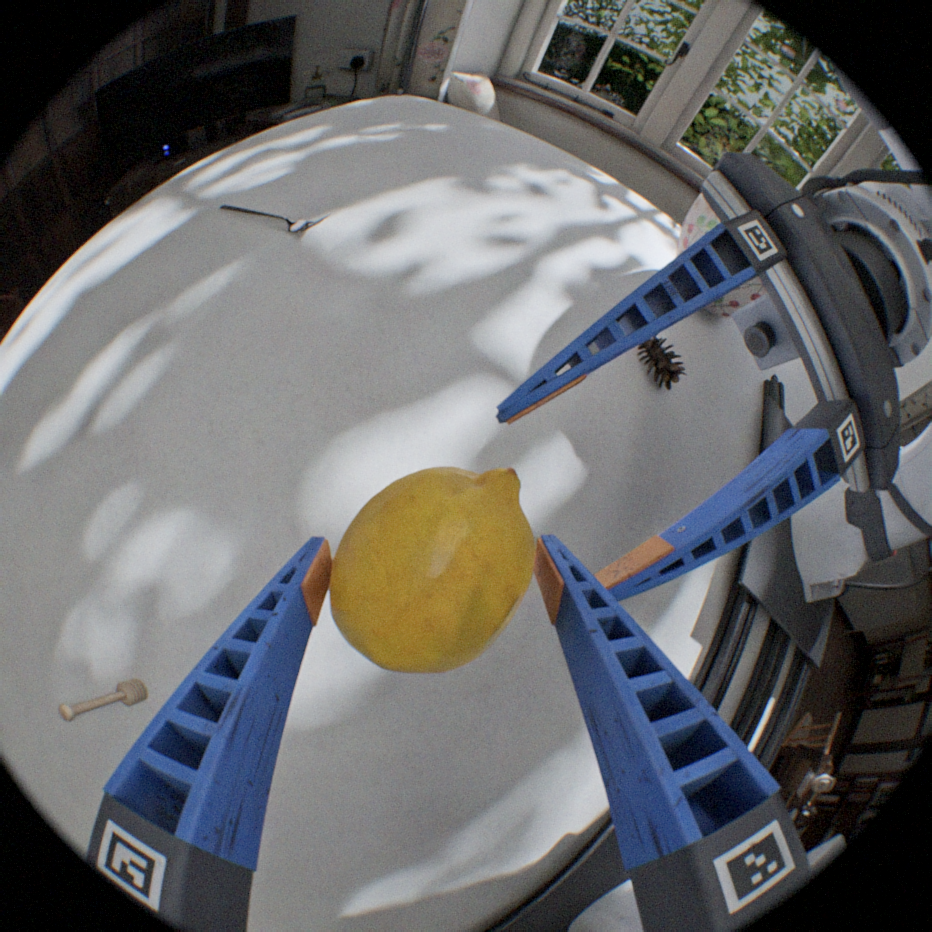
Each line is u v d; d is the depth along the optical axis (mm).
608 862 158
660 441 353
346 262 346
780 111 357
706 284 78
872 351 60
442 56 560
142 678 177
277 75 708
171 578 215
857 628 1156
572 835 197
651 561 89
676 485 339
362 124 494
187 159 791
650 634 281
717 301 418
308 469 269
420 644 80
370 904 133
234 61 526
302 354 300
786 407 461
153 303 283
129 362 258
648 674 57
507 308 366
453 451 299
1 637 105
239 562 235
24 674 108
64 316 247
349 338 315
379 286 342
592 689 60
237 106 764
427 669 85
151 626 197
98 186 717
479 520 82
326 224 363
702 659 282
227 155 402
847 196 51
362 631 82
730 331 479
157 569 214
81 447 219
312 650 226
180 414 257
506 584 84
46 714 105
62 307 249
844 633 1302
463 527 81
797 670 283
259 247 334
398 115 535
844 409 71
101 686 157
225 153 405
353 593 82
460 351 334
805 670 270
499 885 165
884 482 65
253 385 281
